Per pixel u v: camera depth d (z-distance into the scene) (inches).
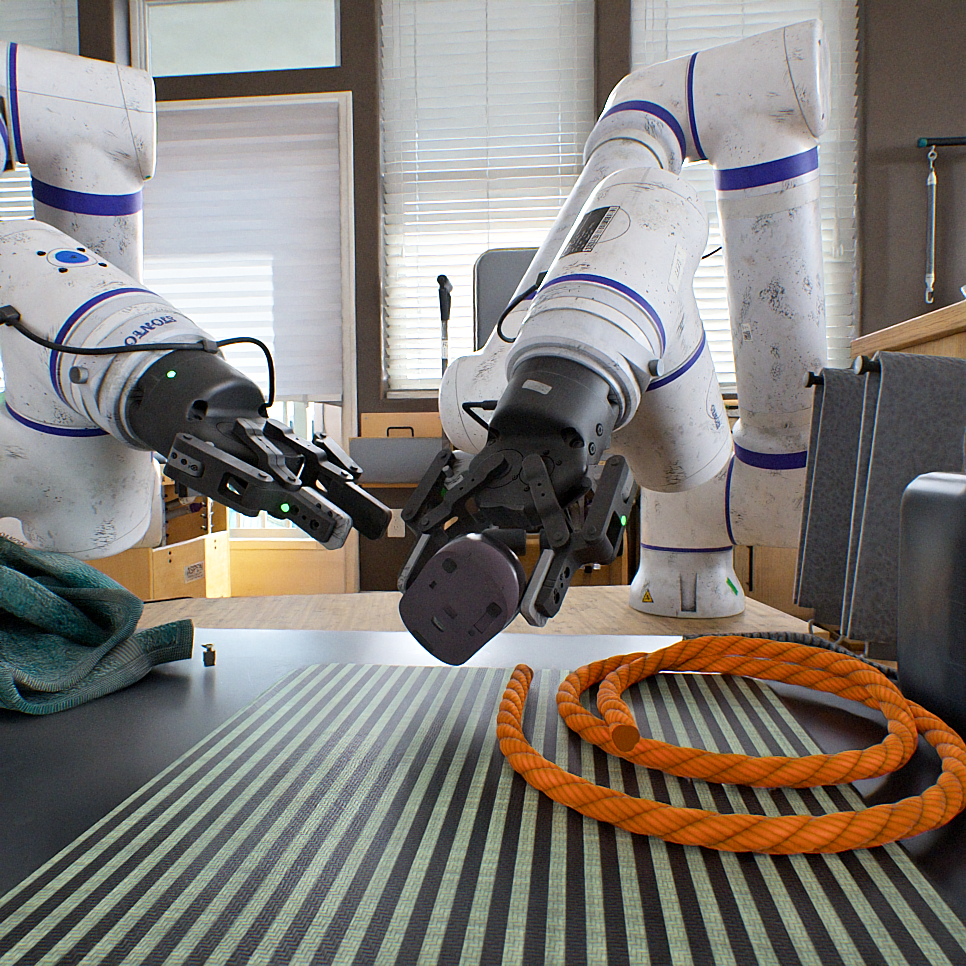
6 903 8.81
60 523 22.96
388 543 117.69
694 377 22.17
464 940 8.08
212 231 117.38
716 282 113.92
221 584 111.74
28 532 23.69
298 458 18.44
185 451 16.06
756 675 17.10
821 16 109.81
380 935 8.17
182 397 17.69
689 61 36.81
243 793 11.58
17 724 14.86
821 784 11.48
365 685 16.84
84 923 8.42
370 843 10.08
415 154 116.88
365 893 8.95
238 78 116.39
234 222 116.49
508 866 9.50
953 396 29.19
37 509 22.41
